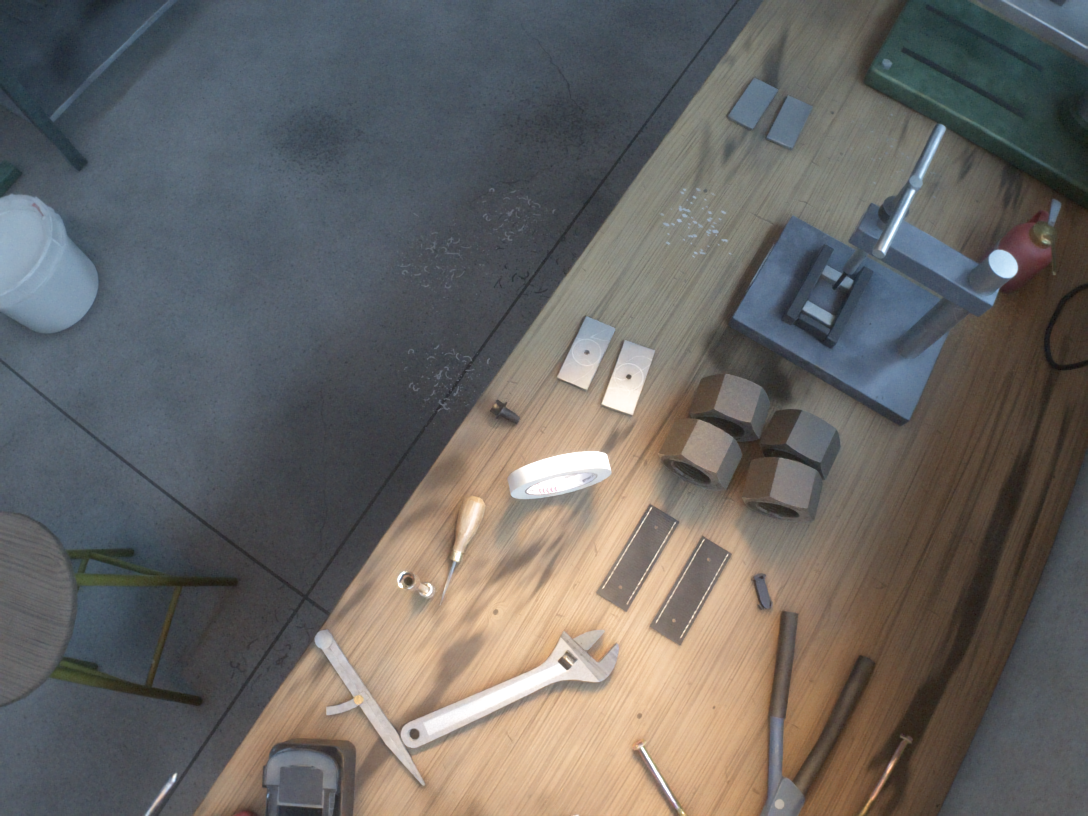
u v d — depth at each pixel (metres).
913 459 0.866
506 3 2.231
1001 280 0.681
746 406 0.806
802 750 0.765
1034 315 0.928
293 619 1.653
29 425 1.796
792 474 0.783
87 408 1.811
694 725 0.774
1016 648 0.788
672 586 0.821
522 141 2.059
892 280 0.913
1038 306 0.932
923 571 0.824
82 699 1.588
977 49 1.031
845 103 1.033
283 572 1.686
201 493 1.743
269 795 0.691
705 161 0.997
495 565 0.828
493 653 0.798
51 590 1.066
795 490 0.777
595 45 2.174
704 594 0.816
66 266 1.757
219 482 1.752
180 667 1.616
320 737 0.769
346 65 2.152
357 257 1.942
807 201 0.978
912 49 1.026
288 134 2.072
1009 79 1.014
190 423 1.799
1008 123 0.986
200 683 1.606
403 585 0.696
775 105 1.030
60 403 1.815
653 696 0.784
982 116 0.989
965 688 0.782
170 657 1.623
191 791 1.531
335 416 1.805
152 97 2.126
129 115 2.105
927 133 1.019
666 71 2.143
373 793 0.751
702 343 0.912
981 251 0.957
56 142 1.913
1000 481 0.857
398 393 1.823
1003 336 0.918
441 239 1.959
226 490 1.746
